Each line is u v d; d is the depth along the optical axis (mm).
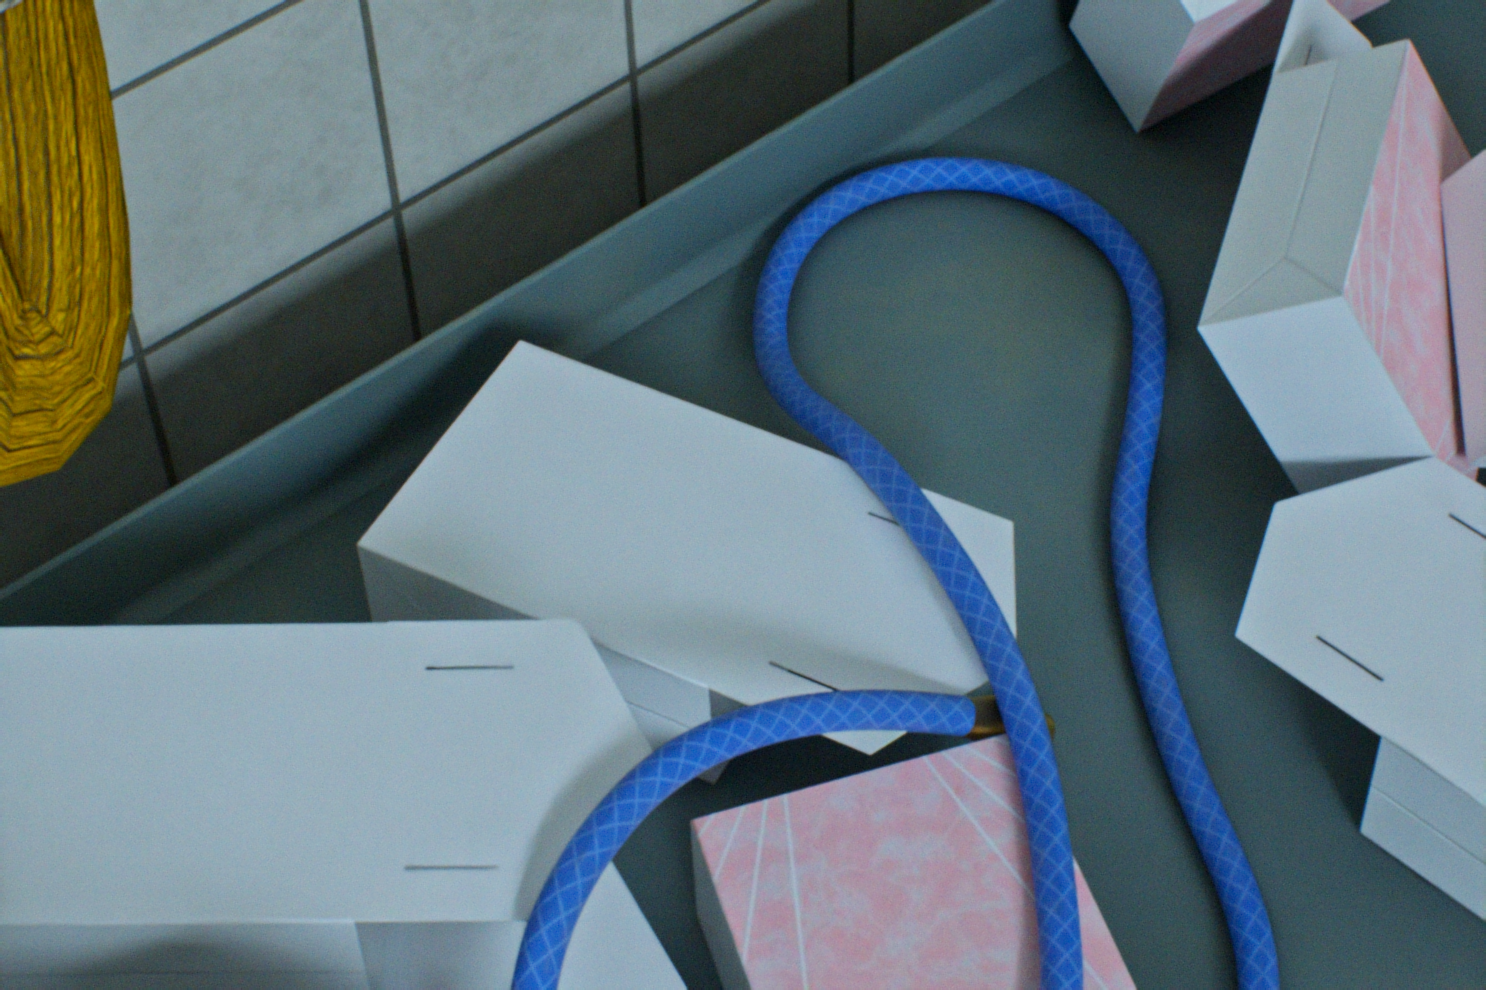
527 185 992
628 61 990
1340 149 791
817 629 744
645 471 781
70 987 661
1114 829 752
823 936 683
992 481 832
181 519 803
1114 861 745
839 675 734
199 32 852
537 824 655
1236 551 812
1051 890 678
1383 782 728
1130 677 784
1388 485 771
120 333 506
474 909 640
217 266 914
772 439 788
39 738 675
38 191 468
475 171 970
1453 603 744
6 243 475
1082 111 936
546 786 662
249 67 874
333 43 891
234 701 680
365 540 768
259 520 822
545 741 670
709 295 885
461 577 759
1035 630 796
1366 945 726
